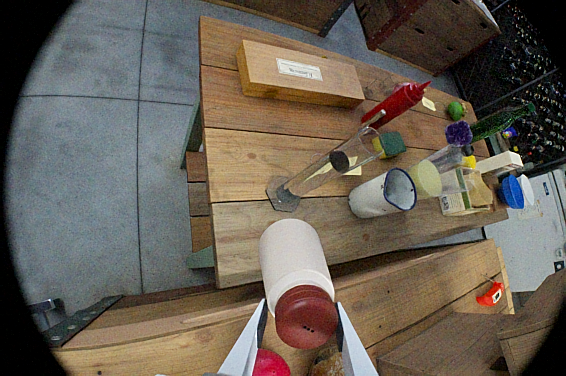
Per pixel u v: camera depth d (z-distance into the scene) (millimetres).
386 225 647
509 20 2493
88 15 1163
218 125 496
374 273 587
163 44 1345
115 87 1158
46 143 949
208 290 807
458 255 668
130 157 1116
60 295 843
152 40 1318
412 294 540
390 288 513
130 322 420
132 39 1262
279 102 588
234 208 465
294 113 601
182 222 1153
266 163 525
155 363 292
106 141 1080
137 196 1088
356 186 633
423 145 844
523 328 246
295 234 212
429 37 2287
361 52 2285
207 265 692
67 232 916
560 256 1811
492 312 690
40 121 951
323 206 566
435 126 928
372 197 522
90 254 939
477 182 790
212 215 444
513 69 2389
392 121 792
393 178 568
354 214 604
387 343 472
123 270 984
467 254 693
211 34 549
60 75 1035
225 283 421
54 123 982
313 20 1887
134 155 1127
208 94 504
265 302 171
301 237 209
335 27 2205
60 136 985
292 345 147
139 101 1201
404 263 663
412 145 810
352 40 2274
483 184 777
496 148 2359
